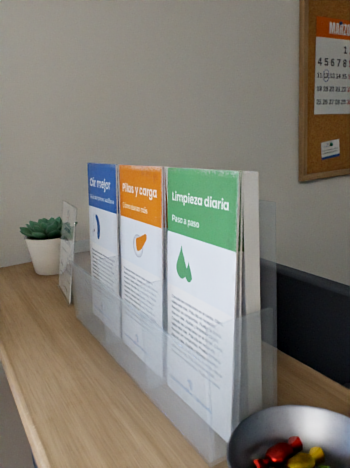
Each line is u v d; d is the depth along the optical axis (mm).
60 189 950
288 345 545
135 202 432
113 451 329
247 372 315
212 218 314
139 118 1017
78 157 958
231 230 295
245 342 315
